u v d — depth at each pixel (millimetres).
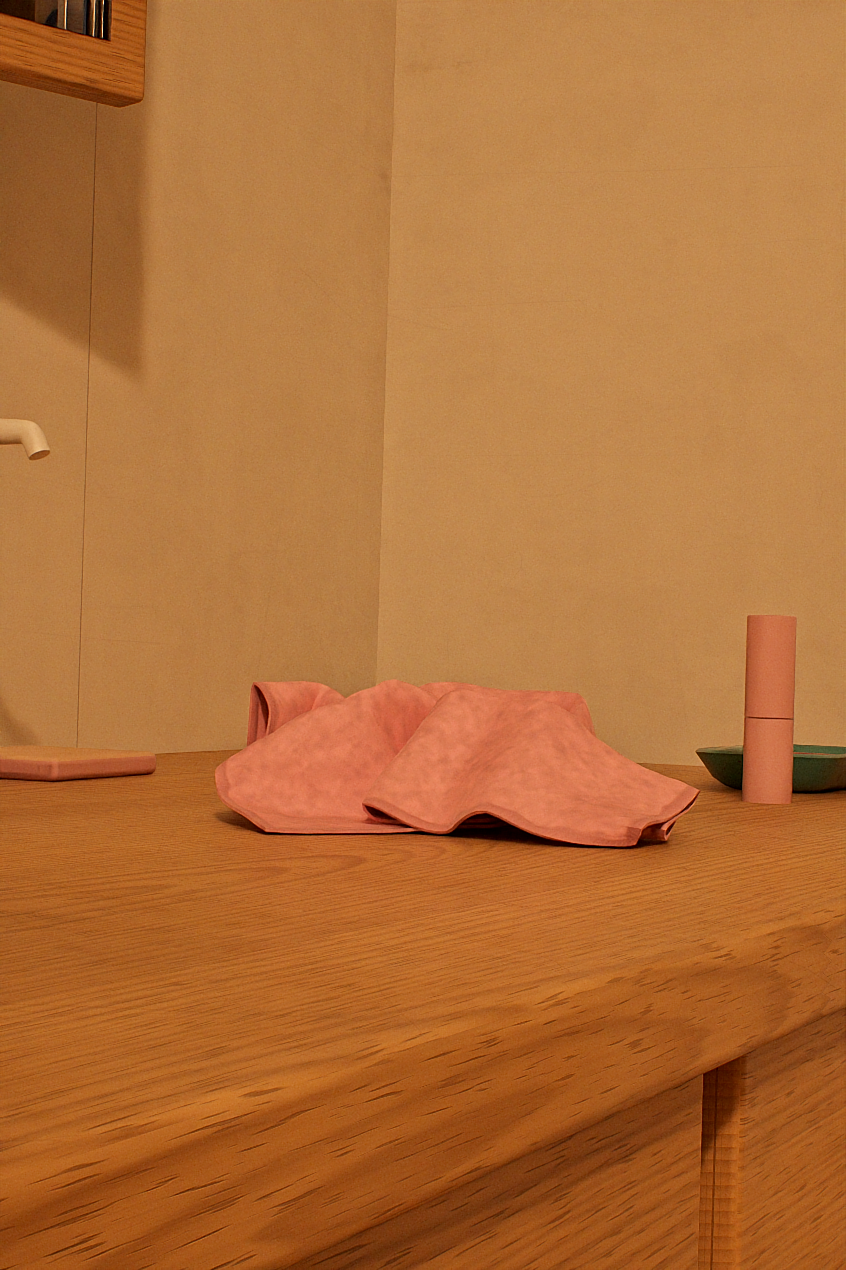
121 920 402
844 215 1110
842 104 1112
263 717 681
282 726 651
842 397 1108
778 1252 462
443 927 406
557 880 497
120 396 1000
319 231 1158
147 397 1019
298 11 1134
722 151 1140
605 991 347
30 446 740
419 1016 305
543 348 1184
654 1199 396
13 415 930
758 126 1132
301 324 1144
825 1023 490
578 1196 364
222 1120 246
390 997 322
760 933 420
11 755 802
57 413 957
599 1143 372
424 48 1221
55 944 367
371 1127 277
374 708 658
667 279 1153
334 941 382
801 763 848
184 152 1042
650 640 1153
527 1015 321
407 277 1223
